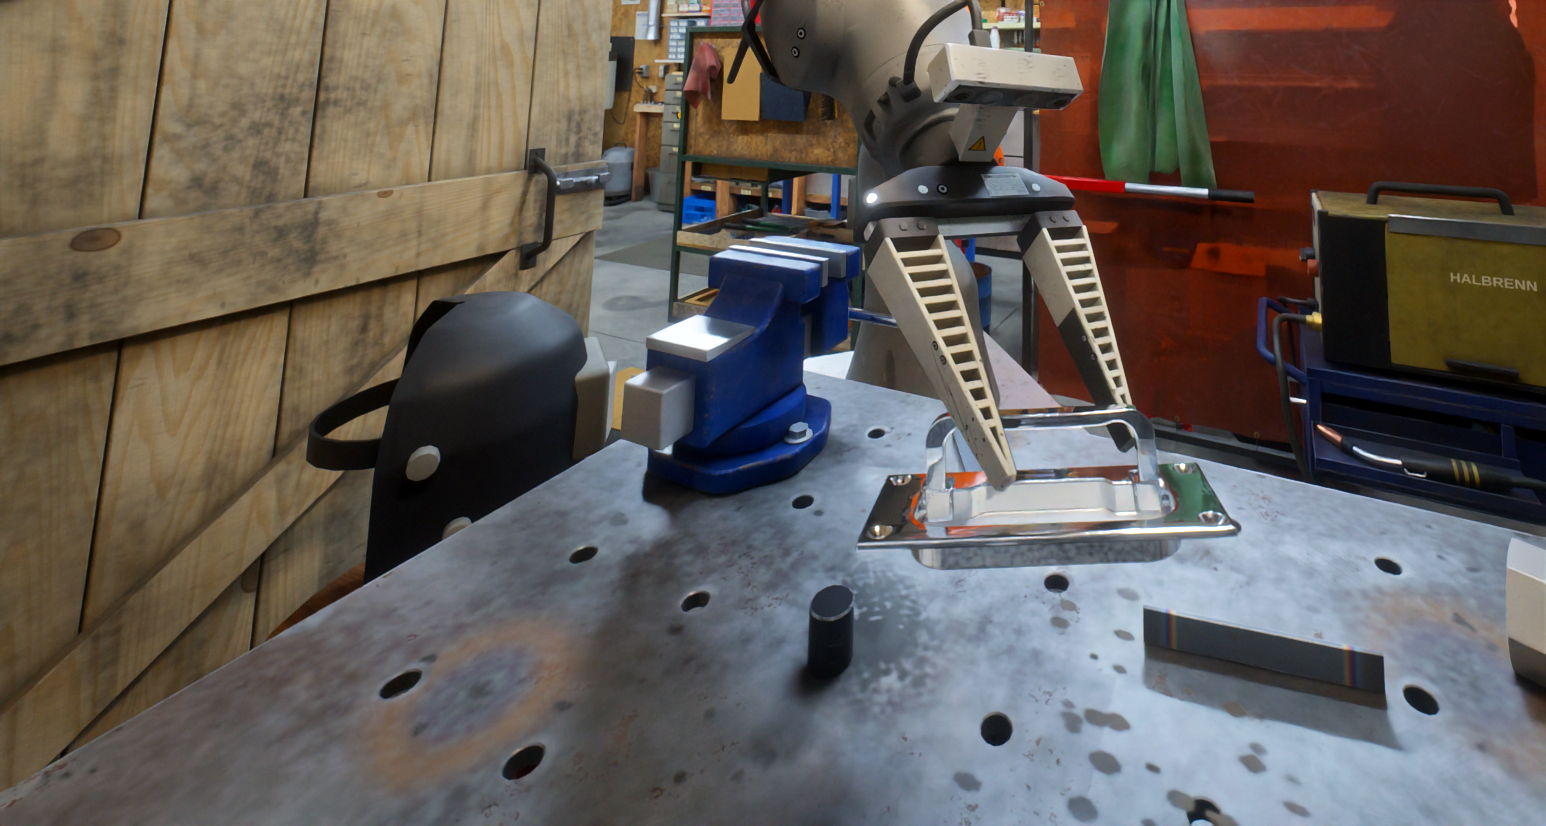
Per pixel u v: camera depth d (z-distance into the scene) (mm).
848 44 445
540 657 366
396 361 888
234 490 763
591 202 1140
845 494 508
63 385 660
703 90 2781
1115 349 341
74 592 662
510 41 1047
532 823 286
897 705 341
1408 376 1353
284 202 797
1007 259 4169
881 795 299
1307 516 489
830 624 358
